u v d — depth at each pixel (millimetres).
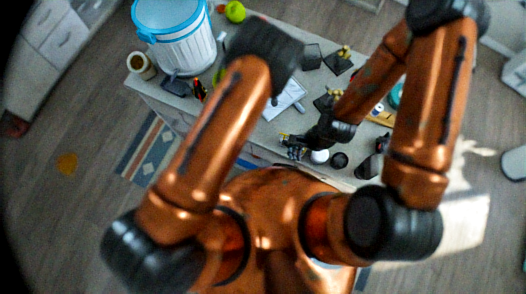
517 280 1757
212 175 308
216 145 307
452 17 299
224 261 395
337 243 402
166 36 822
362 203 358
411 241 314
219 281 427
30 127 1886
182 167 293
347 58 1063
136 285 276
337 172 988
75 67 2067
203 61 1031
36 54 1657
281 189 516
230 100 314
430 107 310
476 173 2000
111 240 300
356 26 2353
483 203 1929
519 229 1882
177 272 297
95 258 1649
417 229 317
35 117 1913
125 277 284
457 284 1739
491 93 2247
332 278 478
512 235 1864
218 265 384
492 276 1764
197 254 326
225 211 496
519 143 2114
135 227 309
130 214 322
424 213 331
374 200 340
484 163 2031
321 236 425
